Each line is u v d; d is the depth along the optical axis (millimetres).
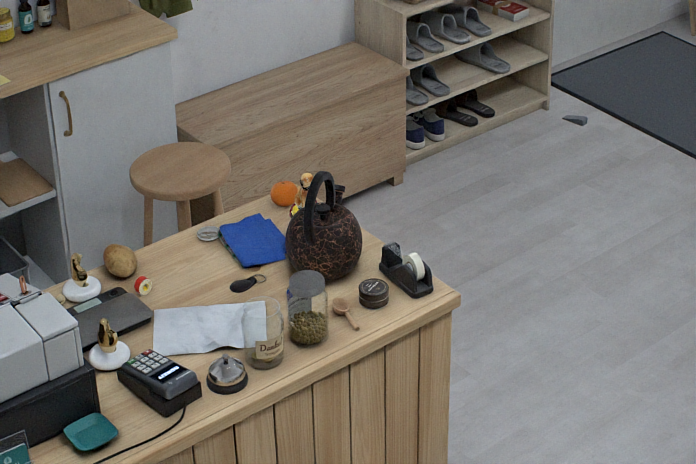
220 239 3028
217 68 4839
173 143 4155
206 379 2594
